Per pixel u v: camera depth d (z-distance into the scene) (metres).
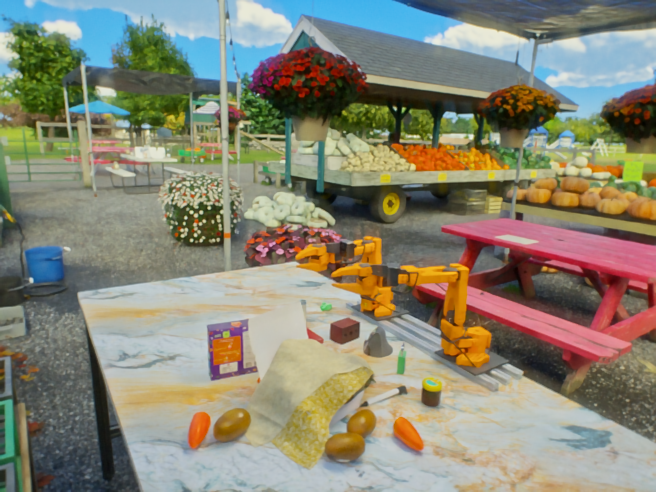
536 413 0.966
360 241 1.325
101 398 1.650
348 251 1.110
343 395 0.888
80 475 1.750
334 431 0.880
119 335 1.252
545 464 0.813
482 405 0.987
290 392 0.857
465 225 3.445
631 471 0.804
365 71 5.645
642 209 3.989
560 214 4.597
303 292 1.654
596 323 2.470
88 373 2.477
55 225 6.095
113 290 1.596
